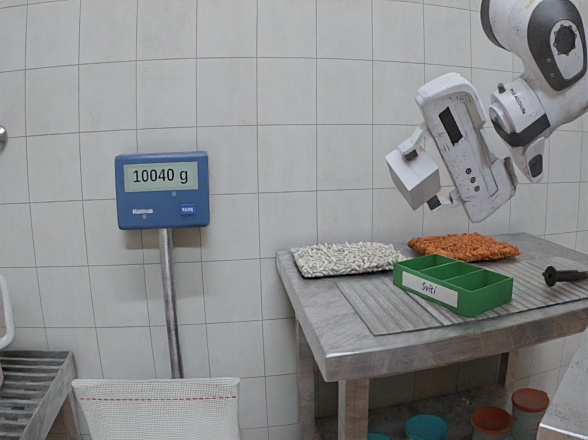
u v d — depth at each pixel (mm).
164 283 1018
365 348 617
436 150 1212
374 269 935
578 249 1383
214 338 1136
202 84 1052
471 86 544
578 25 481
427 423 959
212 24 1039
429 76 1182
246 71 1073
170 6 1009
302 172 1136
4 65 925
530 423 976
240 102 1079
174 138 1053
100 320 1061
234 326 1144
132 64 1006
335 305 776
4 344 838
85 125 997
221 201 1098
